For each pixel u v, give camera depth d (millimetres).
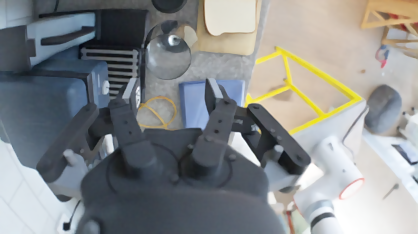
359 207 1101
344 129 627
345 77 1528
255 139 126
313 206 505
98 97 228
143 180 69
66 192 68
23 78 157
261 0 372
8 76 154
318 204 498
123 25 352
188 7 378
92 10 312
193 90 468
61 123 173
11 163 296
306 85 1539
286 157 90
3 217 227
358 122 613
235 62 456
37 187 400
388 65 1486
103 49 369
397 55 1423
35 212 366
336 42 1341
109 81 410
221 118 100
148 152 71
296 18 1230
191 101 483
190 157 82
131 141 78
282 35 1298
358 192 1158
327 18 1230
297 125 1763
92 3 340
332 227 399
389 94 1459
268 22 1242
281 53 1239
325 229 406
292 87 1340
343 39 1327
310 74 1486
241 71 470
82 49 345
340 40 1331
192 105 489
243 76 477
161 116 516
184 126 526
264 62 1403
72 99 164
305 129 615
